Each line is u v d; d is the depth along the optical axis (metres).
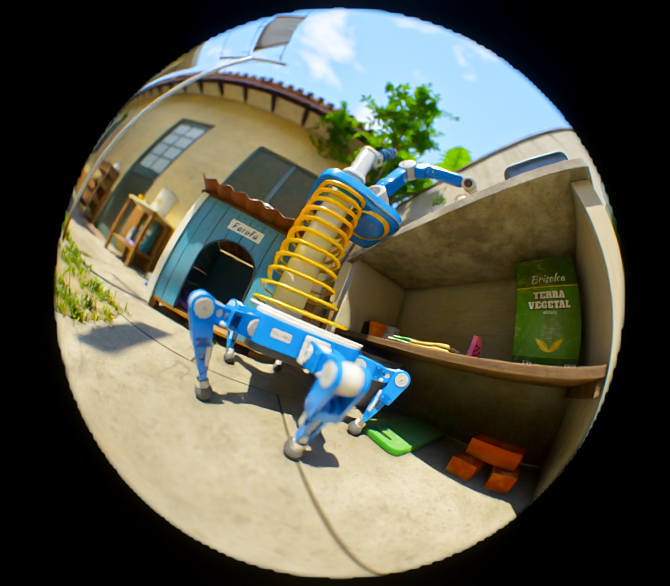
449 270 0.784
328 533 0.075
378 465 0.286
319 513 0.119
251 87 1.106
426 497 0.161
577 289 0.177
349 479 0.220
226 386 0.403
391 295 1.185
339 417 0.231
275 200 1.753
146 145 0.761
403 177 0.735
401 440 0.400
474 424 0.452
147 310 0.478
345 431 0.433
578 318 0.159
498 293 0.627
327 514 0.117
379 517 0.116
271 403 0.444
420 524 0.083
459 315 0.792
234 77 0.845
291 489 0.157
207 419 0.231
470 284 0.798
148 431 0.096
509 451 0.171
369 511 0.132
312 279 0.452
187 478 0.076
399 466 0.288
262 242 0.815
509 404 0.372
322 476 0.213
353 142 1.990
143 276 0.843
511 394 0.387
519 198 0.275
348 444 0.362
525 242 0.378
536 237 0.327
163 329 0.457
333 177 0.524
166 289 0.575
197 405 0.250
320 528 0.084
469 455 0.263
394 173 0.737
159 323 0.472
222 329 0.761
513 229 0.375
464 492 0.146
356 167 0.645
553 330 0.237
